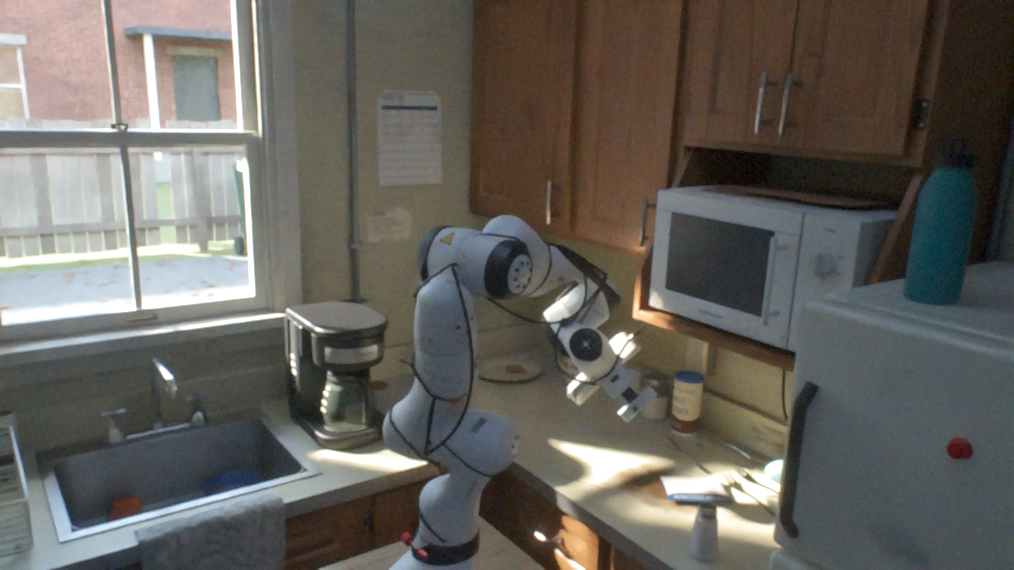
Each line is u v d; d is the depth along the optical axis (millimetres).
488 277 1309
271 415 2193
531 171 2239
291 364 2150
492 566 1626
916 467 1071
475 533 1478
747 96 1616
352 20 2177
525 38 2191
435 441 1397
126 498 1949
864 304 1163
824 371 1167
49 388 1970
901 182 1701
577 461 1979
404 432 1412
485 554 1667
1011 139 1499
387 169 2360
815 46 1479
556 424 2195
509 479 2073
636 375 2380
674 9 1744
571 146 2095
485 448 1376
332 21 2172
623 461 1988
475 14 2374
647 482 1885
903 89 1356
